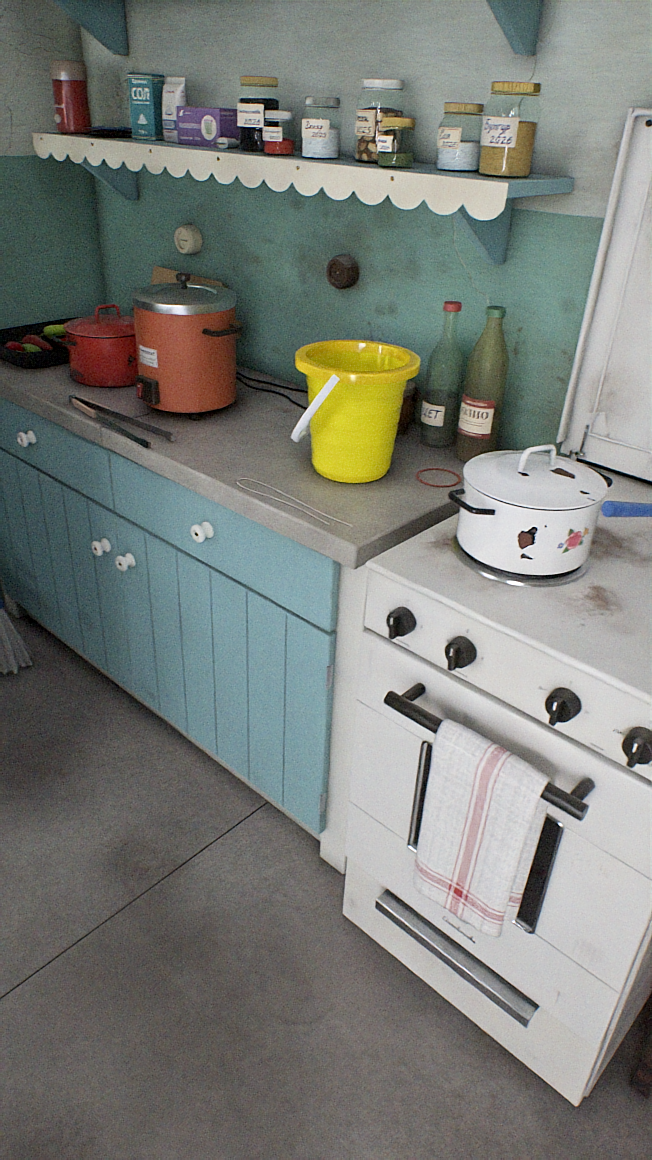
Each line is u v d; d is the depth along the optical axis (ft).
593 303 4.379
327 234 5.669
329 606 4.486
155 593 5.794
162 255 6.990
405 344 5.541
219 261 6.524
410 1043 4.551
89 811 5.925
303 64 5.308
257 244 6.167
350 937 5.112
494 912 3.568
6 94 6.463
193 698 5.958
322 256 5.770
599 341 4.453
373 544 4.209
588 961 3.636
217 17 5.661
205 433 5.386
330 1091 4.316
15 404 6.263
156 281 7.029
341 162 4.735
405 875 4.379
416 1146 4.104
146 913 5.208
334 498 4.585
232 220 6.260
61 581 6.840
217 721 5.831
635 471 4.551
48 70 6.628
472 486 3.569
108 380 6.077
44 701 6.966
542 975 3.889
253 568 4.856
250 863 5.576
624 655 3.154
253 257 6.245
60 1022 4.582
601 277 4.322
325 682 4.742
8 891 5.313
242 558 4.898
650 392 4.351
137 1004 4.688
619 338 4.372
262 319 6.419
